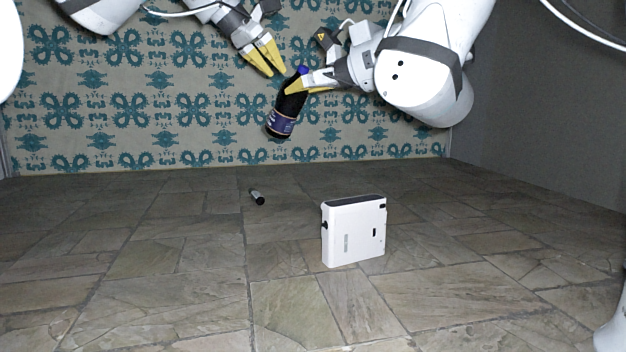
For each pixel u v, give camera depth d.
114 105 1.285
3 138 1.211
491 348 0.448
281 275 0.615
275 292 0.565
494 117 2.909
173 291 0.566
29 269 0.631
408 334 0.472
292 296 0.554
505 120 2.795
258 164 1.464
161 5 1.247
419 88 0.429
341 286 0.583
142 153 1.346
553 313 0.518
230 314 0.510
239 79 1.368
